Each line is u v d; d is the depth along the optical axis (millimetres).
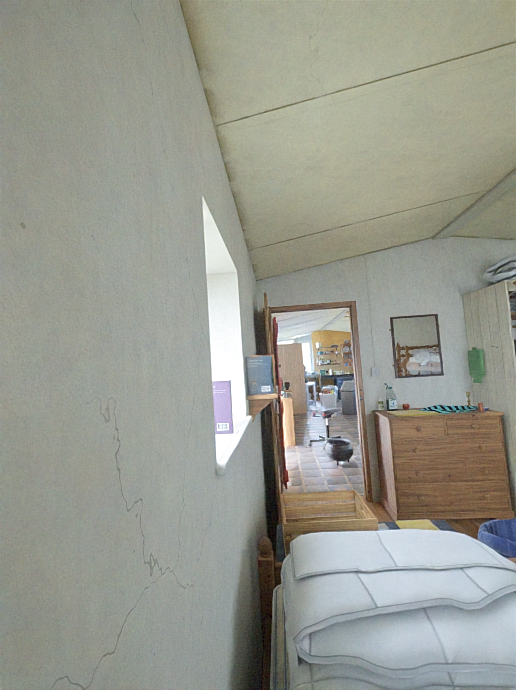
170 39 631
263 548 1288
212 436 759
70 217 274
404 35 938
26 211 225
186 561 511
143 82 468
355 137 1346
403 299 3072
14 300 209
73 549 249
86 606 259
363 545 933
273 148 1298
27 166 228
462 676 614
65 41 284
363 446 3032
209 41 832
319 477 3710
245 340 1702
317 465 4142
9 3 222
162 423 450
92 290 299
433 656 619
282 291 3170
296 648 664
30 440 214
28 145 231
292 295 3160
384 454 2766
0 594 184
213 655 633
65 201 269
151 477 401
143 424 389
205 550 628
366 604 714
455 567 808
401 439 2574
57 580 230
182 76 709
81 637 251
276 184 1563
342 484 3463
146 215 444
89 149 311
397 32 924
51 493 230
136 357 382
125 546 327
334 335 11514
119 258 357
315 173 1545
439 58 1046
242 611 1011
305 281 3158
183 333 581
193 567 545
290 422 5232
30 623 204
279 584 1295
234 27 812
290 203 1783
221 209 1160
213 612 656
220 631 705
